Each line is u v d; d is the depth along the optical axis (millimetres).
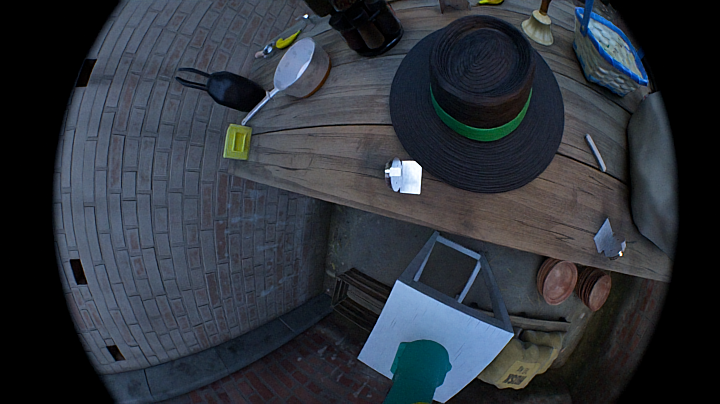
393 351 470
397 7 310
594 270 477
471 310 396
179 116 468
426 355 368
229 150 553
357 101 375
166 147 449
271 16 646
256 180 584
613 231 110
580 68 115
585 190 157
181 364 413
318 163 431
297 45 385
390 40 311
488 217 260
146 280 375
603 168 121
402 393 261
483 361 333
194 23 305
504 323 346
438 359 357
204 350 622
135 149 300
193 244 646
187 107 489
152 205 426
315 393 714
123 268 254
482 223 265
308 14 848
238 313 909
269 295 1152
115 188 226
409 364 354
